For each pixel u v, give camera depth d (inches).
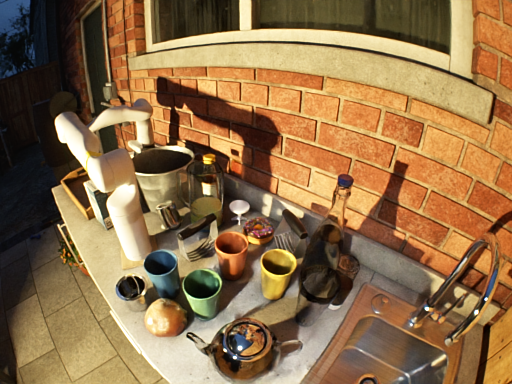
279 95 25.70
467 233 15.09
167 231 31.60
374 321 19.45
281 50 21.63
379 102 18.15
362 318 19.49
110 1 41.68
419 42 37.68
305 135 25.65
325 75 21.06
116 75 52.90
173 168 40.29
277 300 22.39
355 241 24.95
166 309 19.13
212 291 21.49
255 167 33.57
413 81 14.14
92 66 72.32
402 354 17.40
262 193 32.83
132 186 22.55
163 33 44.64
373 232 23.86
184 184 34.02
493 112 9.92
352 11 45.99
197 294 21.55
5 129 147.85
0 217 89.31
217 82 31.65
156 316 18.54
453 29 10.73
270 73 25.15
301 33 22.53
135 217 23.87
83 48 71.75
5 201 102.65
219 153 37.77
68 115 27.64
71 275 65.27
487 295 6.69
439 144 15.27
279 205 31.47
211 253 28.23
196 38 33.52
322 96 22.14
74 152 23.50
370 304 20.47
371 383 17.52
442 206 16.78
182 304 22.16
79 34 68.71
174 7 53.19
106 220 30.87
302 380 14.97
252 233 28.51
